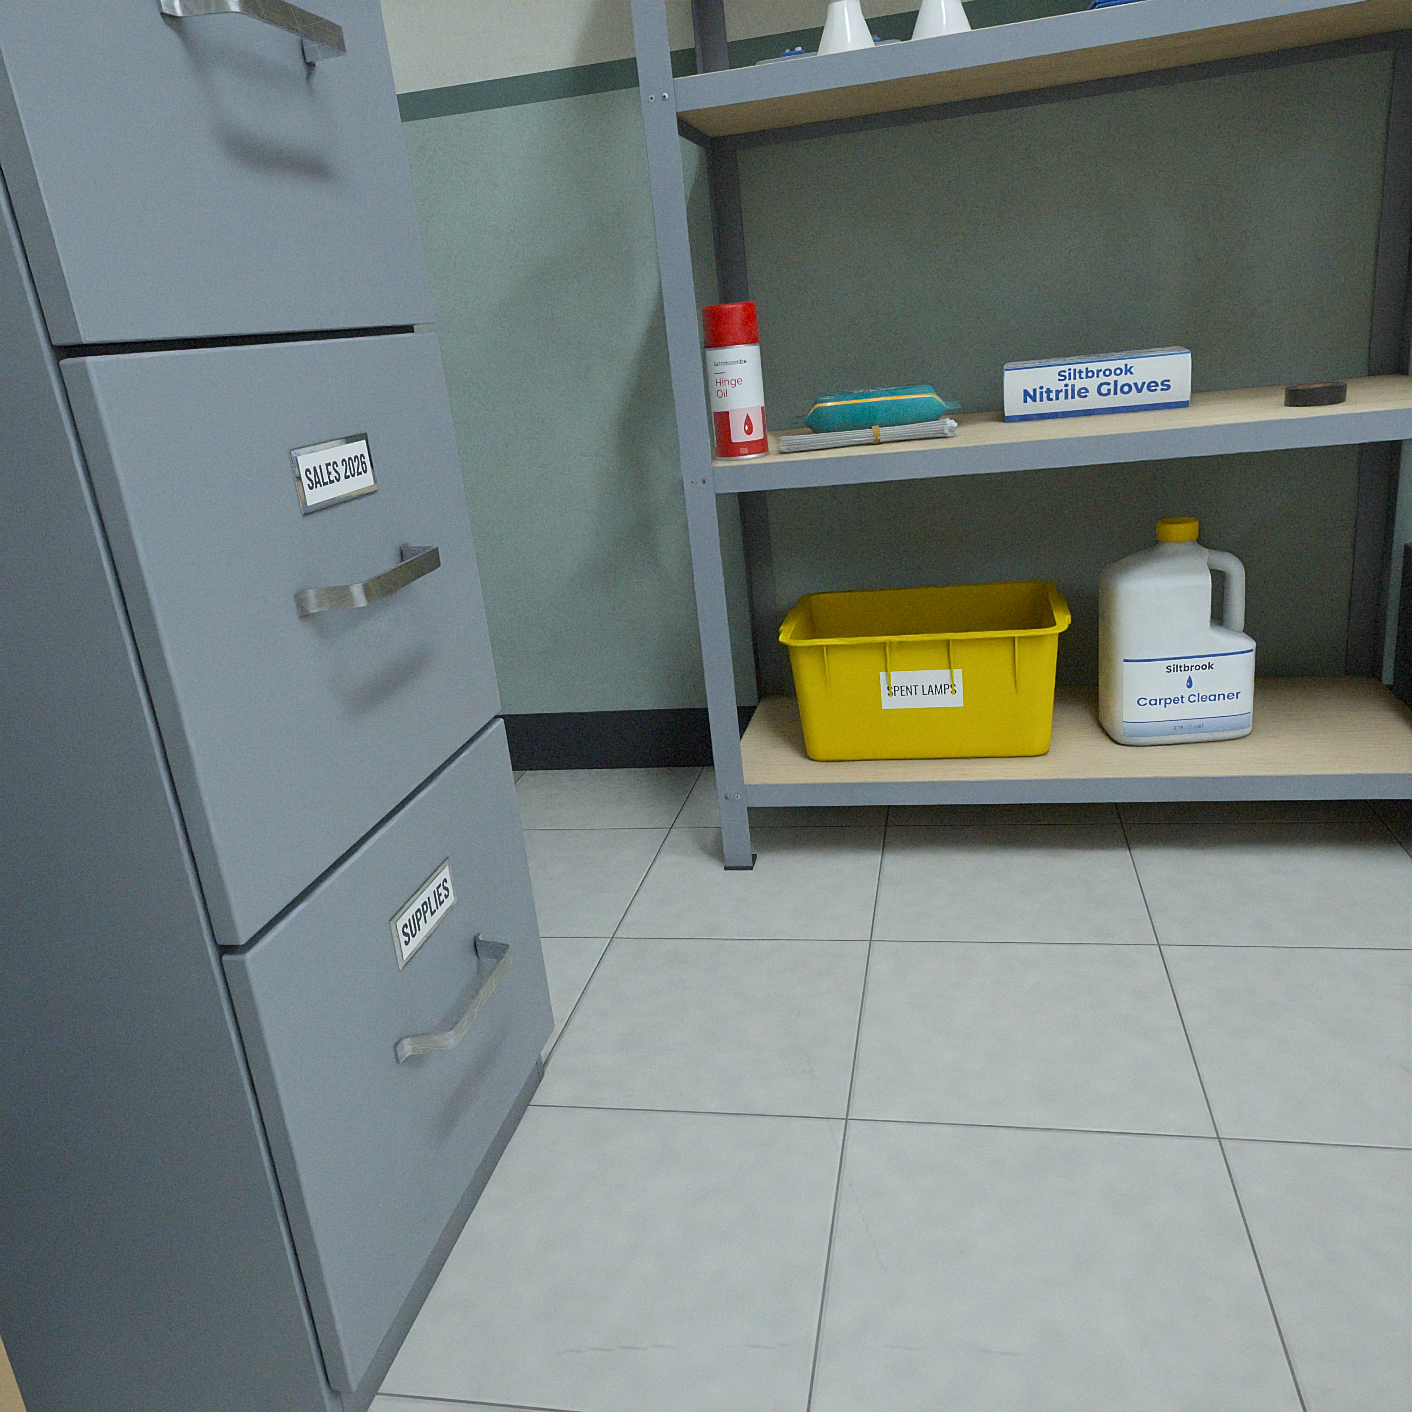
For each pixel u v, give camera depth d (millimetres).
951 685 1447
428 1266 898
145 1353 777
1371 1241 859
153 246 603
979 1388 775
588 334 1696
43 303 551
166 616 601
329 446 756
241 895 653
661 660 1840
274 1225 717
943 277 1579
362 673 788
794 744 1597
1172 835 1489
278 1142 697
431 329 1740
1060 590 1684
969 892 1402
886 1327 827
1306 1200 900
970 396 1622
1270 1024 1106
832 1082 1088
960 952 1277
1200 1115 998
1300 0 1108
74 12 558
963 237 1559
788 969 1280
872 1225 917
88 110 564
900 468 1315
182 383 620
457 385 1760
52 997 691
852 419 1484
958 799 1431
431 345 909
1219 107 1457
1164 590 1395
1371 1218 878
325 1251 725
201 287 639
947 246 1566
